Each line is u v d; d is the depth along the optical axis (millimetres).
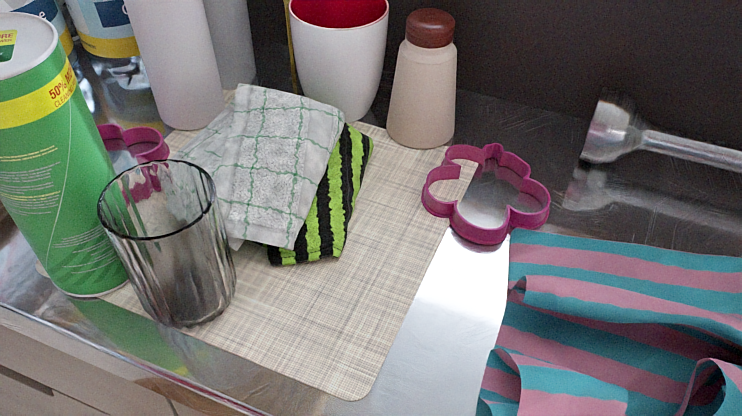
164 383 393
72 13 536
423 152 531
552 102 567
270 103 471
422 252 453
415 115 511
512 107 578
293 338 402
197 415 472
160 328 407
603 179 511
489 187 503
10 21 333
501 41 546
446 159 503
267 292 427
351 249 455
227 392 376
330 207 457
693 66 494
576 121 564
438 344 401
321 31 476
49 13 526
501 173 515
